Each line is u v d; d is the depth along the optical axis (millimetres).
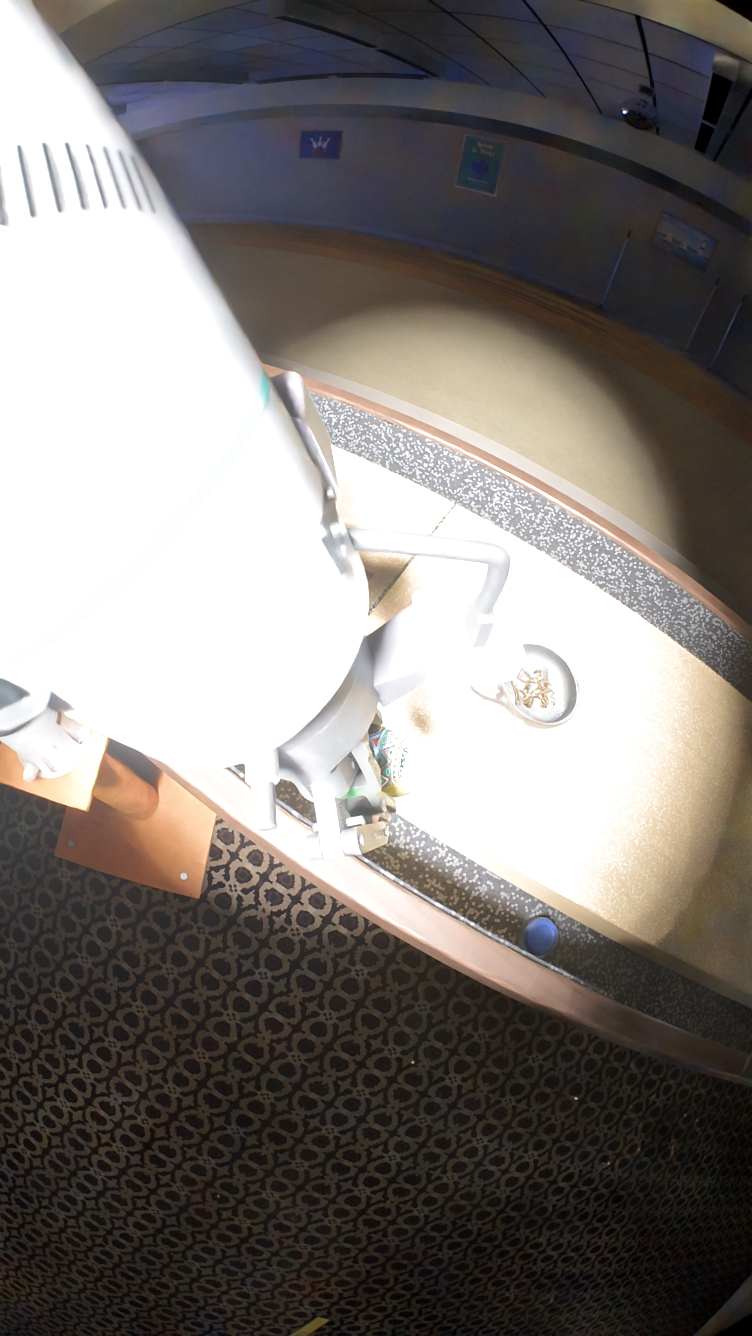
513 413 1826
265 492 80
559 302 1295
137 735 102
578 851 511
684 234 2943
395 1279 485
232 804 464
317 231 1519
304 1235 589
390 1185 702
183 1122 764
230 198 5628
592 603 709
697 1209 459
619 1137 735
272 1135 774
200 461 65
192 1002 946
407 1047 929
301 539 93
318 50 1481
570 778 558
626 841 518
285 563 90
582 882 491
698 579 1795
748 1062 303
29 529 51
